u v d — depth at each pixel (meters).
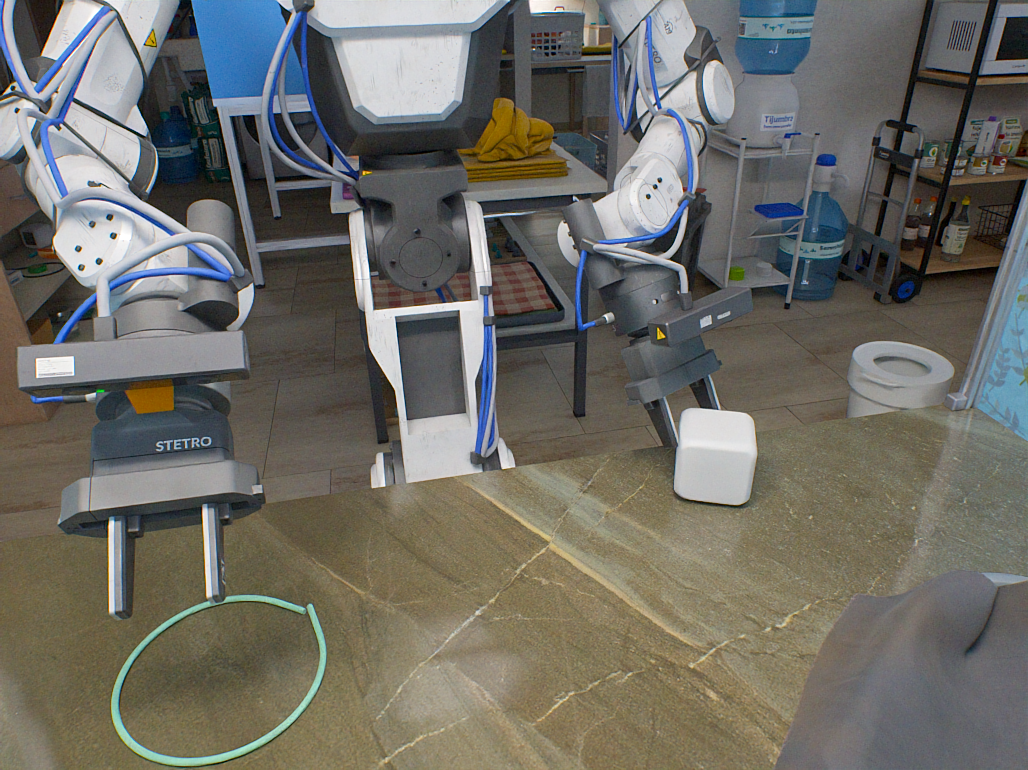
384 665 0.617
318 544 0.753
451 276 0.933
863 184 3.164
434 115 0.792
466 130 0.822
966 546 0.726
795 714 0.562
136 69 0.710
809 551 0.726
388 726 0.565
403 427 0.920
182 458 0.468
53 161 0.553
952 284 3.186
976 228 3.402
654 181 0.779
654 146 0.864
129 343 0.420
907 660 0.540
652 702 0.579
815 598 0.671
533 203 1.920
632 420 2.263
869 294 3.107
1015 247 0.848
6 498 1.986
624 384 2.466
